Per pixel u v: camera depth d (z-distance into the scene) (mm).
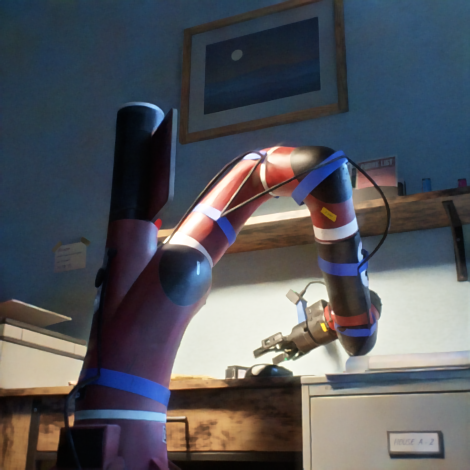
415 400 1134
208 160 2199
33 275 2353
